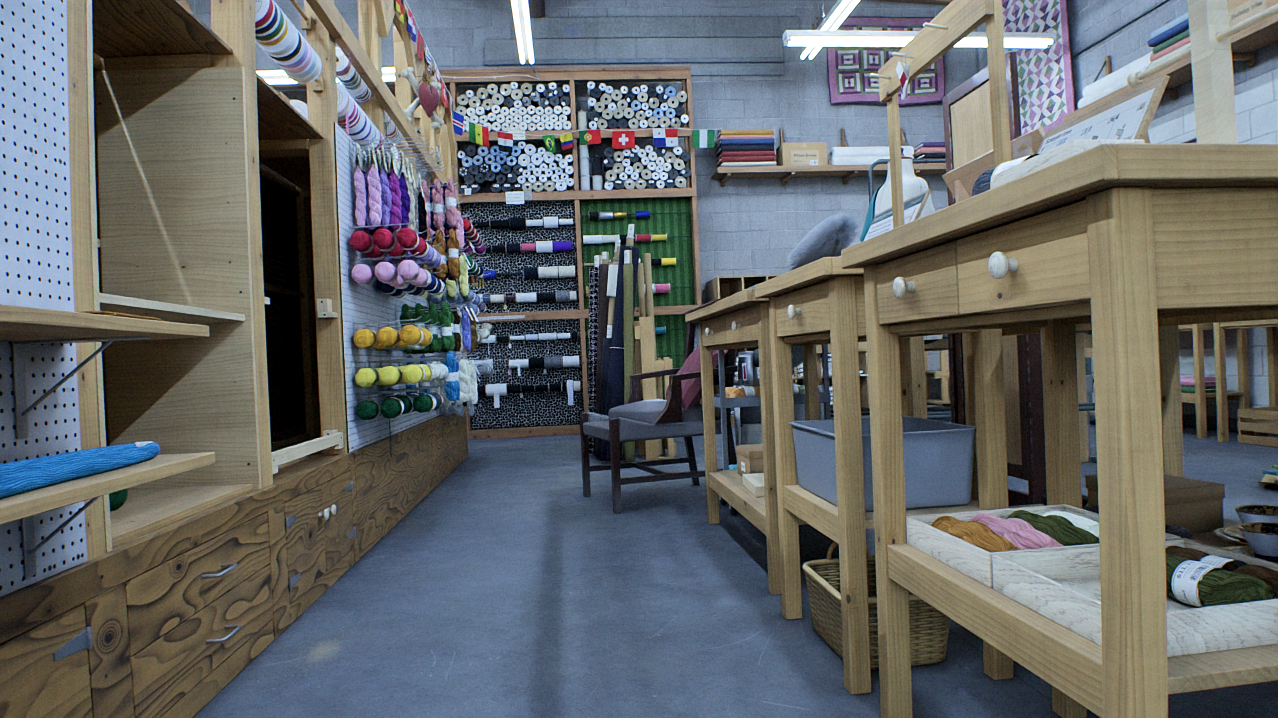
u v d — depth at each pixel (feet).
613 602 7.742
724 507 12.366
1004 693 5.255
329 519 8.746
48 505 2.871
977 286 3.535
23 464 3.387
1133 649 2.598
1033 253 3.093
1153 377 2.603
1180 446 6.768
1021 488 12.696
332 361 9.738
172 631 5.169
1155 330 2.604
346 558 9.367
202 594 5.632
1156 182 2.556
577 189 26.045
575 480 15.915
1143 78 3.506
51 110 4.189
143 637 4.807
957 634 6.405
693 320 10.977
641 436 12.384
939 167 27.602
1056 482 4.840
